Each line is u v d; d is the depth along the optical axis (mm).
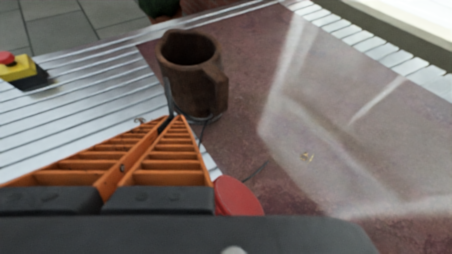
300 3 715
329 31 619
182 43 346
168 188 71
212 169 389
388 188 356
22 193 67
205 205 63
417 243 311
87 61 566
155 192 69
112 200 65
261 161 389
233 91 489
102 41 616
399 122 431
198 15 687
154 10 1558
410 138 409
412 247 308
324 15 669
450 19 601
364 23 715
